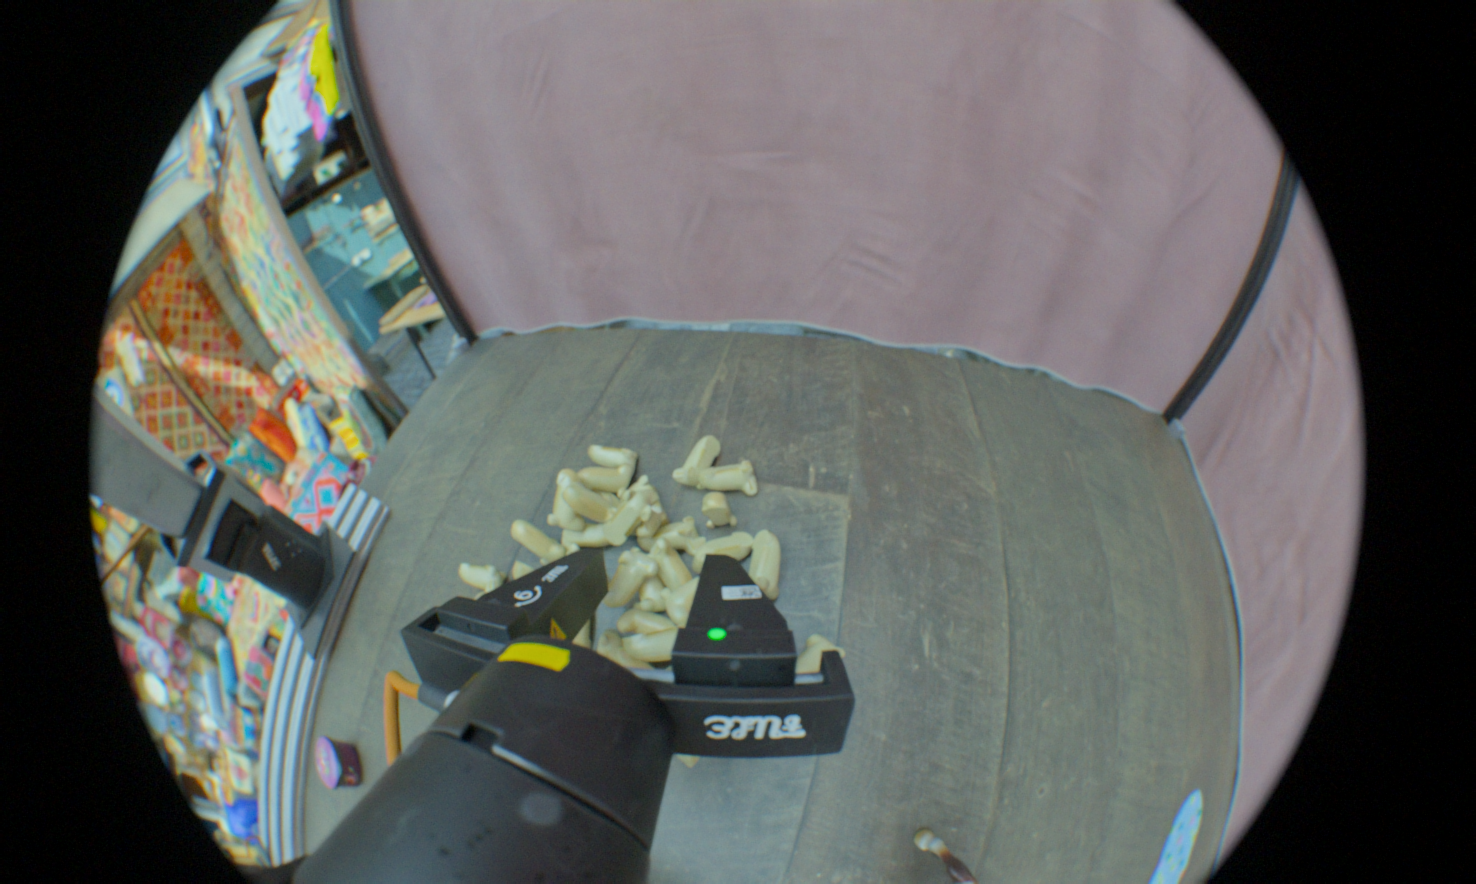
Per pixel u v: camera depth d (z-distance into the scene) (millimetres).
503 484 275
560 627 121
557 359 377
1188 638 100
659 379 331
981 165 172
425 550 240
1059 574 176
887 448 258
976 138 154
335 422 1296
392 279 1936
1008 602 175
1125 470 209
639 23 130
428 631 85
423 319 840
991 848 82
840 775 136
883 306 302
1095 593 159
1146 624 128
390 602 209
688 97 188
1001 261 234
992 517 212
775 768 143
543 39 136
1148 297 166
